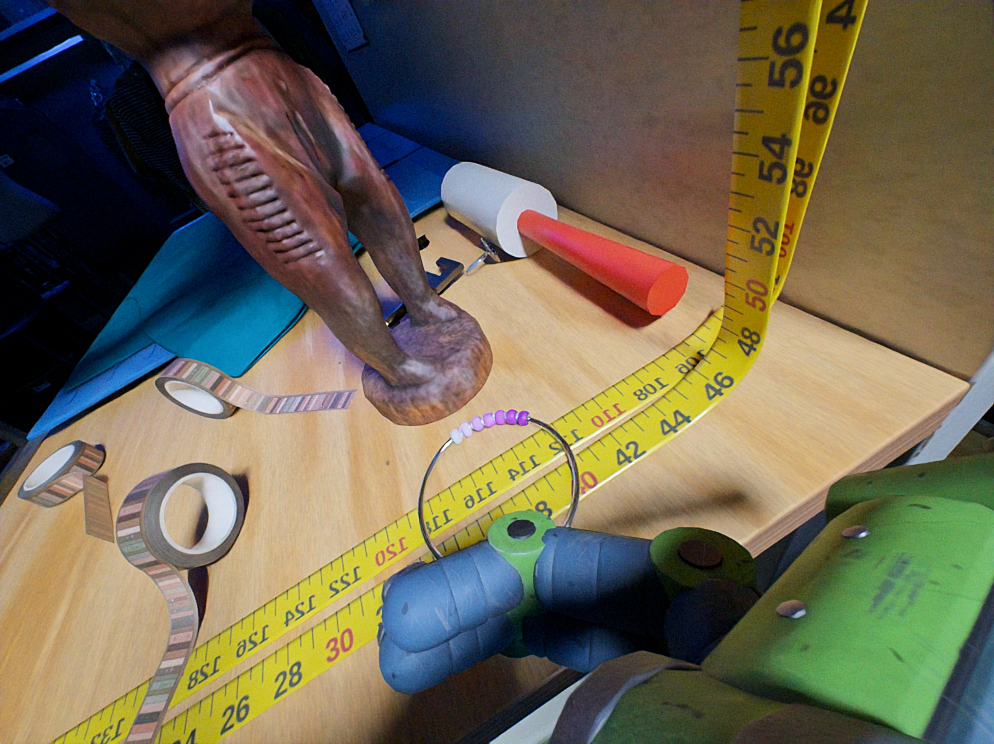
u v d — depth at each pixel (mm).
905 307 122
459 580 70
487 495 149
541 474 148
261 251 123
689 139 158
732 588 56
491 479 153
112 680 156
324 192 124
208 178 110
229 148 105
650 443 139
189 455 244
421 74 402
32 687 168
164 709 139
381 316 149
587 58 183
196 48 100
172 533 201
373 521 161
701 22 129
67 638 179
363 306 138
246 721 127
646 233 218
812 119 102
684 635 54
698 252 190
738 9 117
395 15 374
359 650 129
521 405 174
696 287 183
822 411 126
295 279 129
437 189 370
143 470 252
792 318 153
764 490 117
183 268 491
